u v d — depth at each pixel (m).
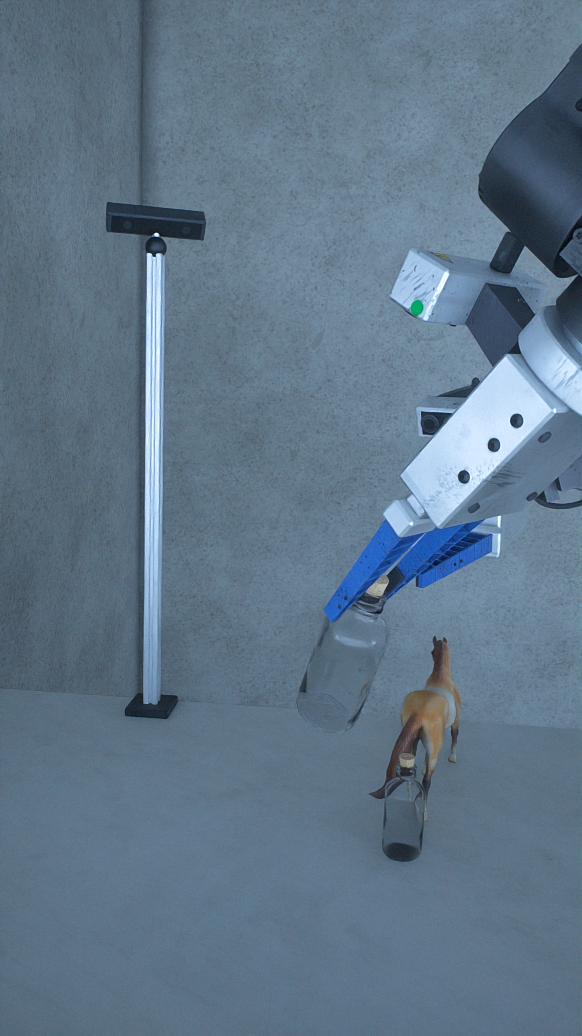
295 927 0.691
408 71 1.926
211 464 2.118
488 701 2.128
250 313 2.050
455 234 1.967
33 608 1.529
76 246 1.642
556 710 2.111
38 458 1.516
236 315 2.054
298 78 1.955
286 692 2.187
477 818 0.882
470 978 0.638
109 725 1.088
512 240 0.384
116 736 1.054
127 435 2.023
